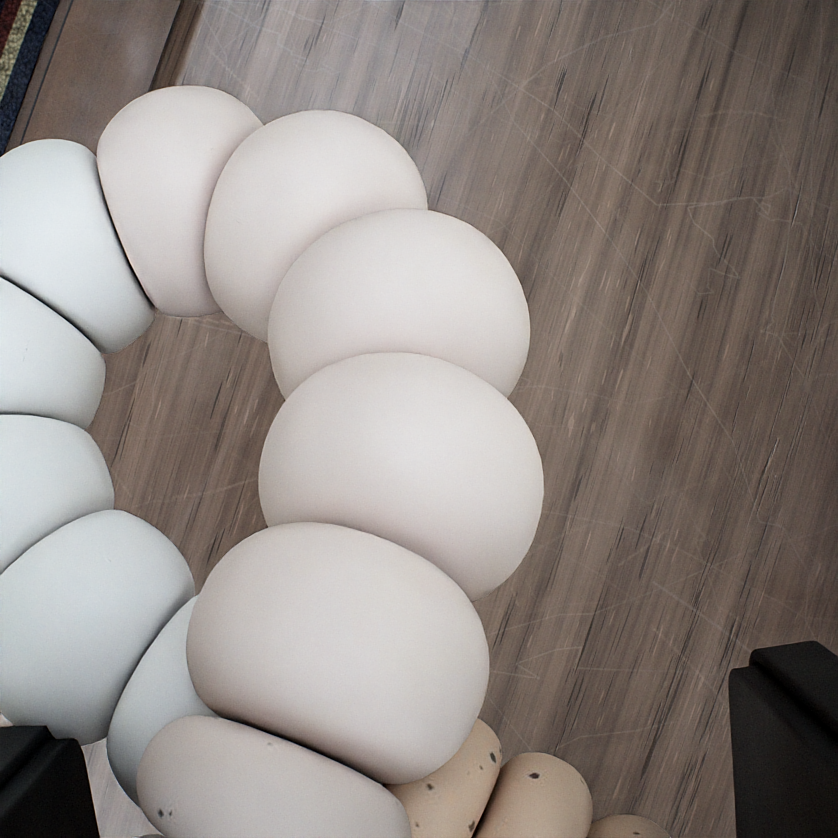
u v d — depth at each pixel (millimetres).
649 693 239
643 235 236
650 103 235
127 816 226
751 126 238
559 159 233
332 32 227
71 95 994
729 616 240
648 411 237
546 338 234
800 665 94
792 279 240
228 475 227
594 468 236
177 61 224
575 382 235
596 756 238
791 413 241
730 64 237
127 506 225
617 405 236
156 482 225
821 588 243
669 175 236
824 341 241
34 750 97
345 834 78
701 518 239
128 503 225
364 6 227
